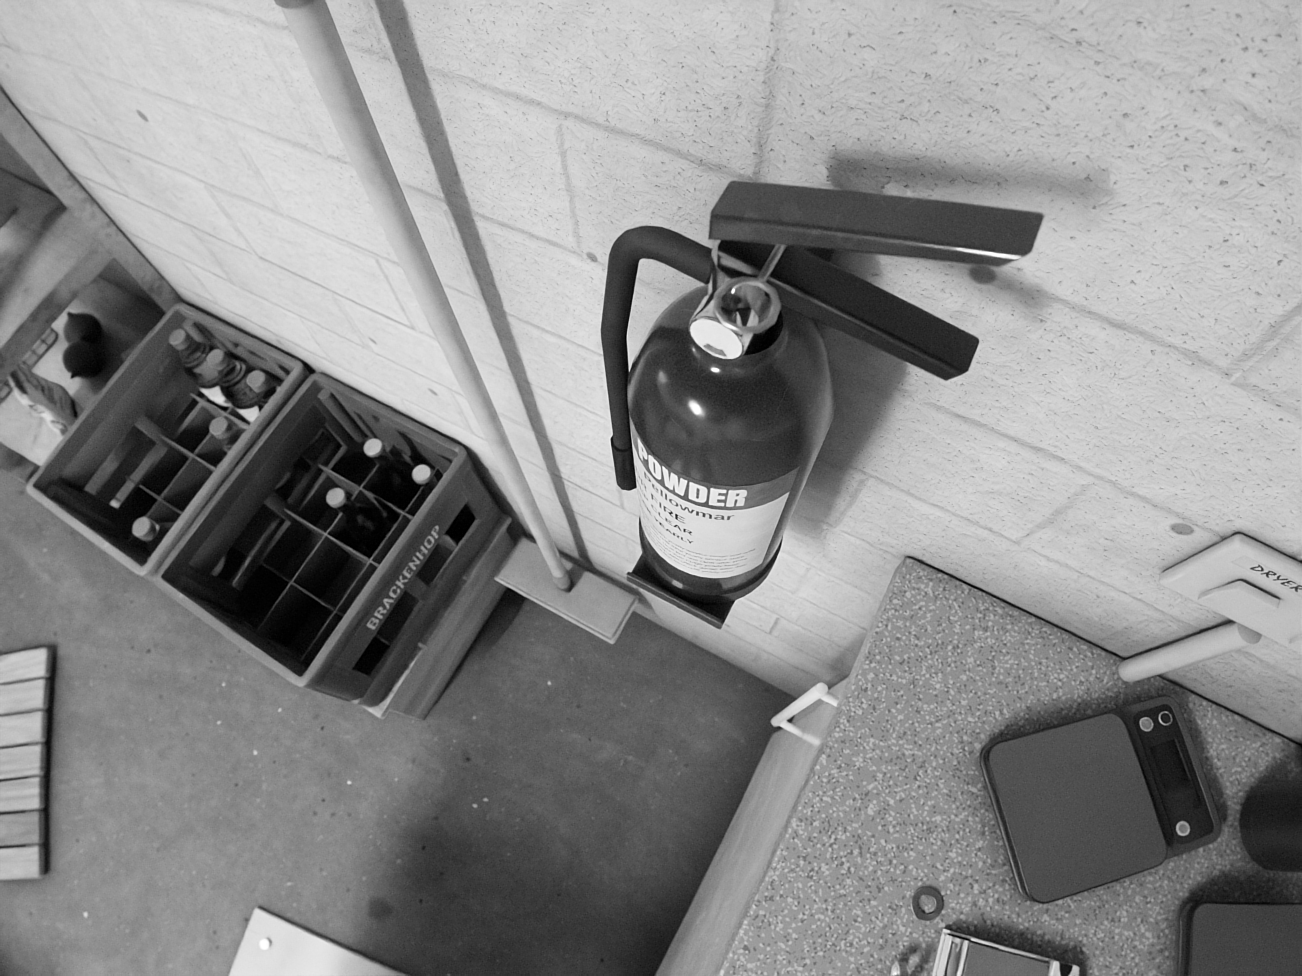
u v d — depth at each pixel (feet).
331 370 3.717
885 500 1.985
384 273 2.367
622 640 5.048
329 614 4.145
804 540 2.504
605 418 2.470
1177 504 1.386
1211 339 1.039
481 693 4.938
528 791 4.677
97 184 3.089
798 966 1.756
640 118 1.265
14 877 4.369
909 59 0.933
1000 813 1.816
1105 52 0.792
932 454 1.689
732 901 2.779
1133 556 1.610
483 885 4.455
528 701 4.906
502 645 5.064
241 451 3.623
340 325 3.038
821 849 1.867
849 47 0.962
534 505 3.209
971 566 2.055
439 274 2.175
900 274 1.273
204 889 4.460
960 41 0.876
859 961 1.754
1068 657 2.037
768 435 1.184
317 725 4.882
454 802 4.662
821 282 0.979
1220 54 0.719
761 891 1.834
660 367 1.203
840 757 1.958
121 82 2.105
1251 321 0.975
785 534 2.543
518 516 4.400
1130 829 1.760
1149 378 1.169
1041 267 1.106
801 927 1.794
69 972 4.220
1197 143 0.818
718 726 4.799
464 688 4.955
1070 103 0.868
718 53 1.074
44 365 4.438
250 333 3.927
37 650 5.024
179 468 4.507
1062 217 1.013
